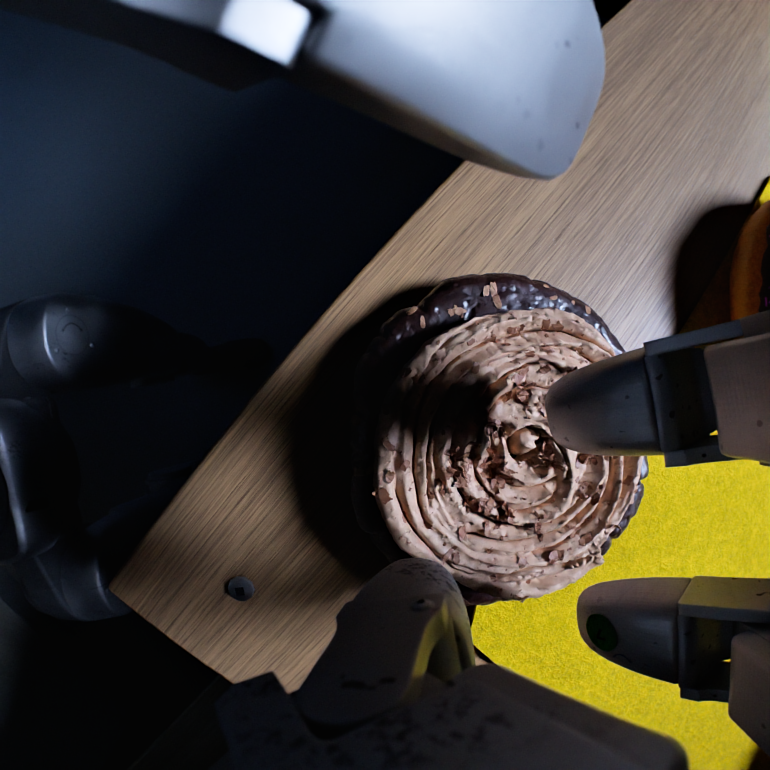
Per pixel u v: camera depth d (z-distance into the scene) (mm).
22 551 260
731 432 61
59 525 300
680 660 76
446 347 118
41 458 290
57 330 327
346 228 1025
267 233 1007
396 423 118
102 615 333
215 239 994
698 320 154
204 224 989
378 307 144
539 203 149
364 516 127
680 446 77
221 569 142
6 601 879
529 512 122
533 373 122
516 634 151
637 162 152
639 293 154
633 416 82
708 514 158
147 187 969
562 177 149
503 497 121
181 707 1026
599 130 150
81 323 355
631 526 154
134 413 990
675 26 153
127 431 989
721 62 156
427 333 128
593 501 122
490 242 147
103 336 382
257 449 142
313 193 1013
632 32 151
